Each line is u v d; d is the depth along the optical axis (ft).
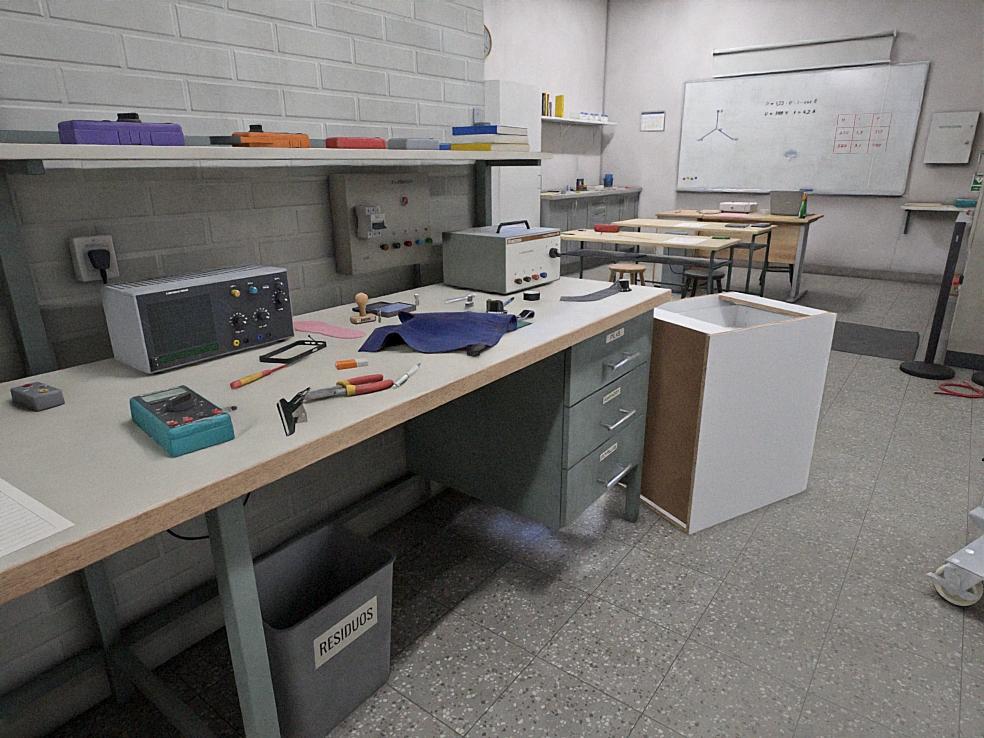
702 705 4.802
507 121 18.642
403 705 4.824
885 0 19.708
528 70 21.652
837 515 7.355
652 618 5.721
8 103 3.726
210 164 4.773
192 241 4.773
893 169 20.677
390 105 6.087
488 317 4.864
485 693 4.927
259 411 3.314
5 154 2.991
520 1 20.604
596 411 5.736
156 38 4.306
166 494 2.485
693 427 6.743
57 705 4.613
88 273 4.140
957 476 8.236
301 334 4.809
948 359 12.622
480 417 5.955
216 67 4.672
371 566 4.957
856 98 20.781
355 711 4.774
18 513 2.354
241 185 5.006
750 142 23.102
